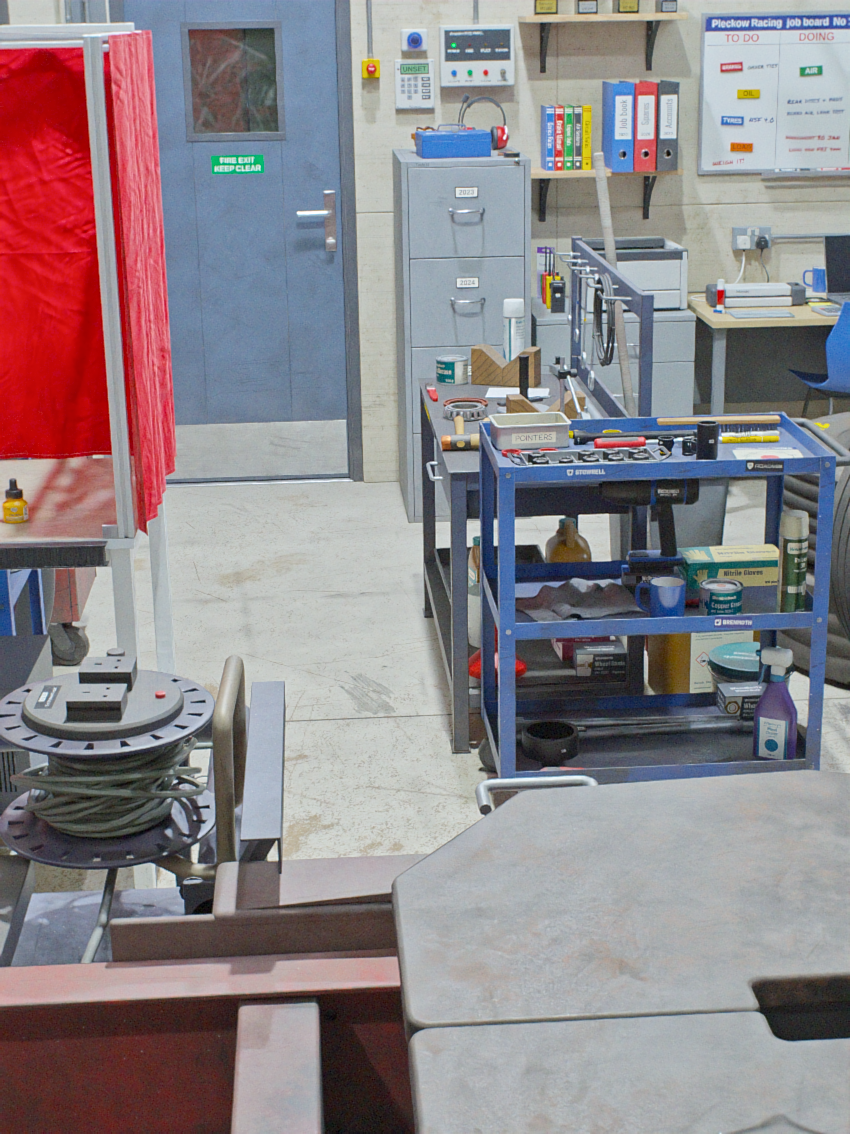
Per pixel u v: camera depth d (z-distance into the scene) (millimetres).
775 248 7091
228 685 1997
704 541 5379
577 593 4250
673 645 4819
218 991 1763
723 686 4499
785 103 6906
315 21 6772
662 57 6840
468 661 4533
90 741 1932
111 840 1999
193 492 7166
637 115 6609
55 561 3396
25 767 3715
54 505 3657
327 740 4707
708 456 3930
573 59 6819
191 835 2016
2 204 3884
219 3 6729
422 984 1443
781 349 7139
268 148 6899
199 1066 1857
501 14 6752
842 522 4457
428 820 4233
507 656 3989
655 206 7010
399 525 6658
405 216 6343
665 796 1778
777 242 7084
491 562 4391
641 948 1492
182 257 7000
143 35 3619
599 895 1583
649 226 7030
